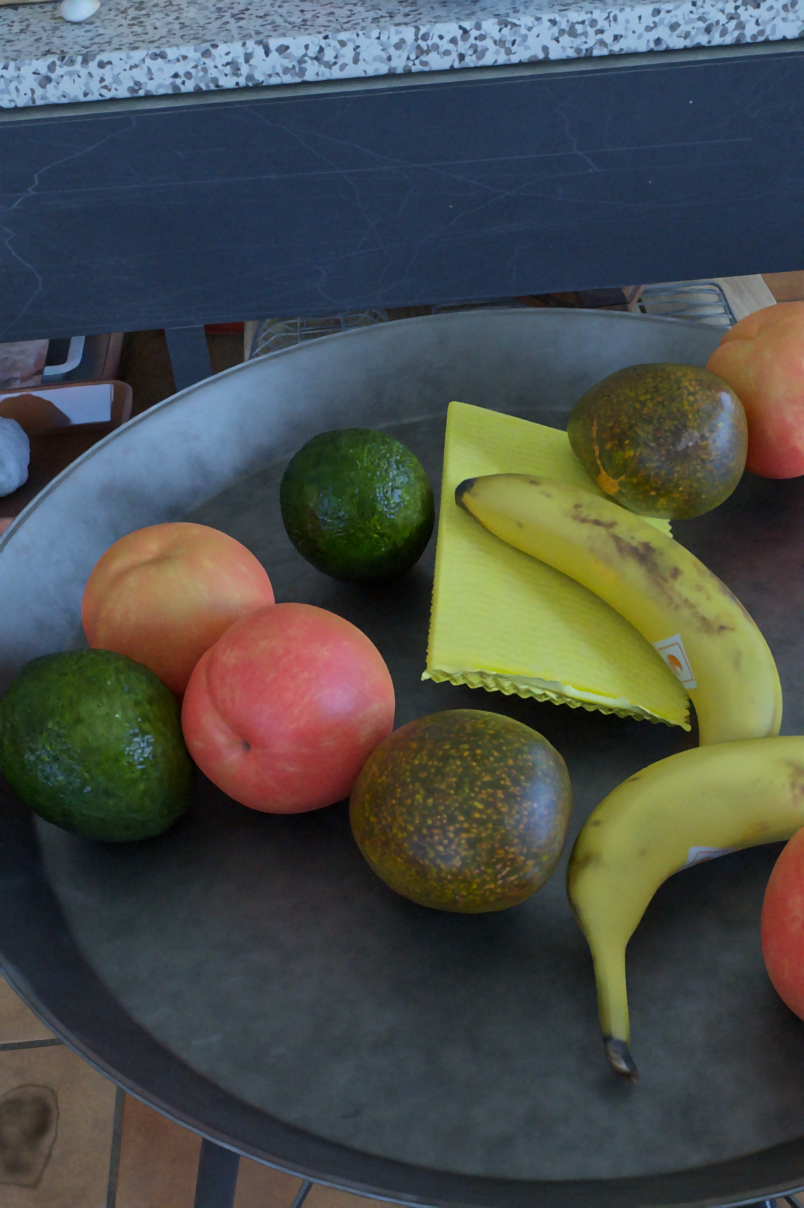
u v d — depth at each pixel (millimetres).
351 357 728
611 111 899
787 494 672
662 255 975
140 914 505
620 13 864
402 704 579
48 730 485
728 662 527
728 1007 462
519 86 883
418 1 897
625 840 461
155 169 902
